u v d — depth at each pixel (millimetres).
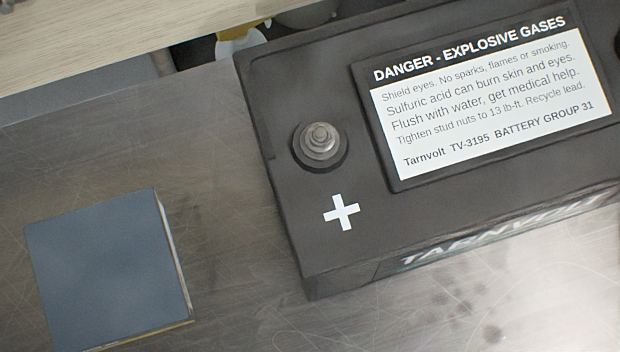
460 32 704
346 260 675
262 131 689
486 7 718
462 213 682
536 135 685
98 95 1873
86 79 1880
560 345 862
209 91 919
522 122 688
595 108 690
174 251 867
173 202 895
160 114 914
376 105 691
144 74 1882
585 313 868
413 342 864
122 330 823
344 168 690
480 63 698
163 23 735
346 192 686
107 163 904
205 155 905
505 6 718
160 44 772
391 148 684
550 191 686
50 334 823
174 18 733
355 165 691
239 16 768
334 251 677
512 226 774
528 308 870
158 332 861
